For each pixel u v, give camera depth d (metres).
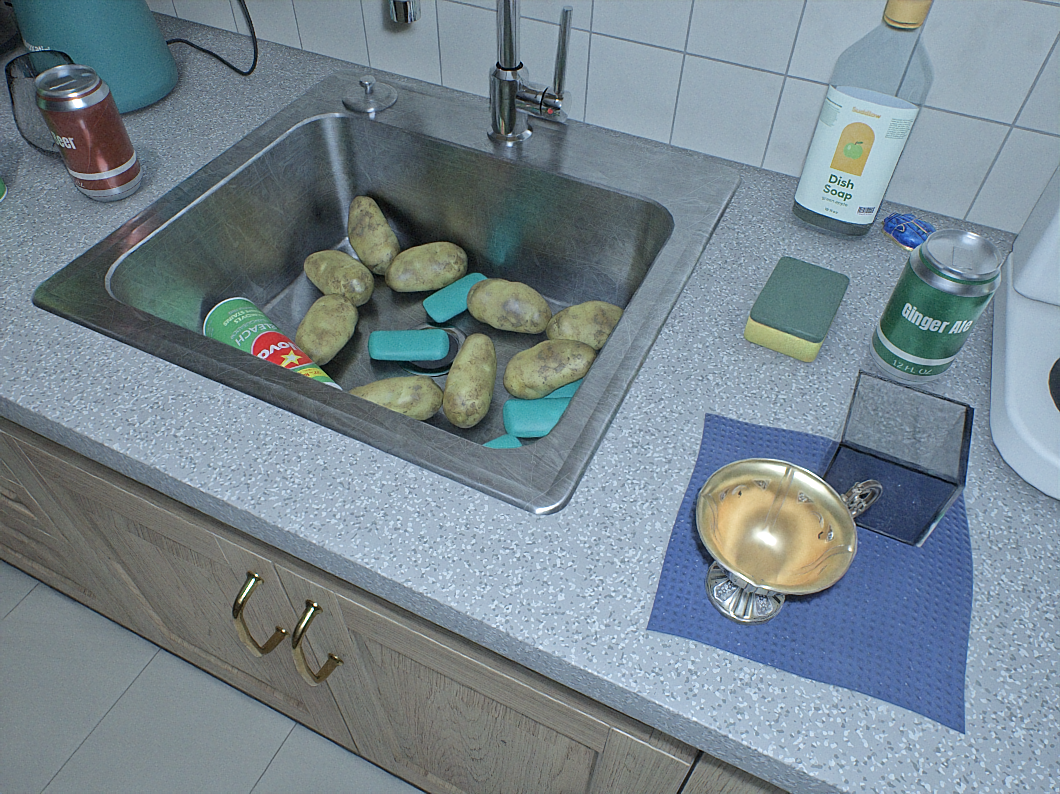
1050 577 0.545
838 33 0.753
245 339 0.839
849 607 0.527
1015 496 0.590
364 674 0.876
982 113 0.745
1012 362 0.627
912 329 0.620
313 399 0.640
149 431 0.618
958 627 0.518
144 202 0.821
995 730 0.476
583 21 0.856
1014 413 0.591
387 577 0.538
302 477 0.591
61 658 1.425
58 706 1.368
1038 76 0.705
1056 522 0.575
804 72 0.791
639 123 0.910
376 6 0.958
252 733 1.343
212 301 0.881
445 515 0.571
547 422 0.825
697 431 0.627
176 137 0.906
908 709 0.482
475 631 0.534
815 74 0.787
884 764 0.462
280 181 0.924
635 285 0.911
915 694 0.488
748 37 0.792
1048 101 0.714
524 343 0.932
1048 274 0.651
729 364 0.677
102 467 0.782
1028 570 0.549
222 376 0.653
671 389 0.657
